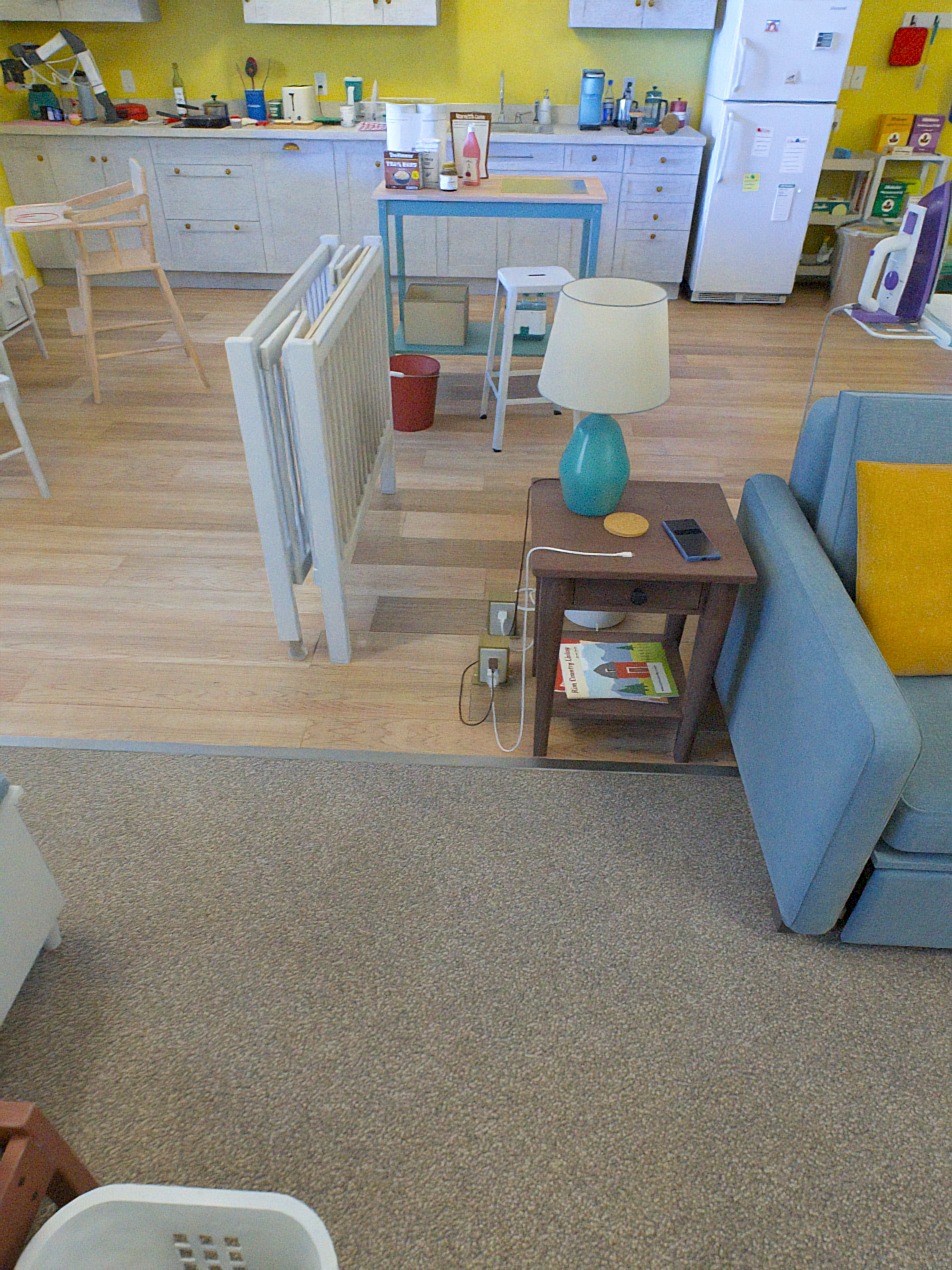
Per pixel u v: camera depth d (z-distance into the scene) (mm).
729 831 1793
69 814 1814
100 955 1544
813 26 4131
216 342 4400
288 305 2077
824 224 4983
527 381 3976
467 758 1957
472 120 3383
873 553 1499
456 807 1840
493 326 3334
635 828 1797
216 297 5090
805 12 4098
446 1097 1348
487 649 2103
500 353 3600
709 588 1642
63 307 4890
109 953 1548
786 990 1501
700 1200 1234
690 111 4937
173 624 2378
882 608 1494
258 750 1972
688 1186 1248
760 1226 1208
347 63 4888
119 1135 1298
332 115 5043
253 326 1827
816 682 1396
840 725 1292
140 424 3522
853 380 4028
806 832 1417
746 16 4120
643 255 4949
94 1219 1005
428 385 3362
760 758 1677
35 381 3916
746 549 1651
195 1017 1451
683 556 1627
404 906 1635
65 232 5025
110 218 4962
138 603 2460
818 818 1368
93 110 4848
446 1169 1264
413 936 1582
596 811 1834
